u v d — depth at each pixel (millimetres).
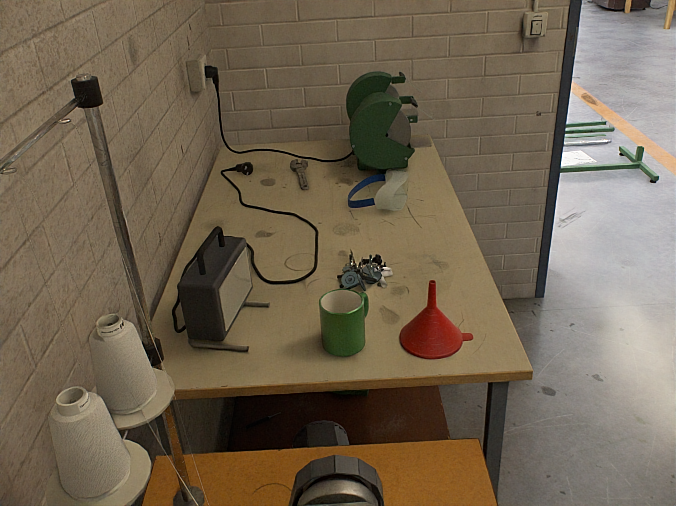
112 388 708
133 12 1355
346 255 1446
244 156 2027
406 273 1365
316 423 1664
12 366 787
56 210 934
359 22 2181
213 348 1170
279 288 1339
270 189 1790
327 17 2171
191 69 1816
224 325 1135
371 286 1328
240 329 1219
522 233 2602
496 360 1103
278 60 2237
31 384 832
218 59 2230
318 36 2201
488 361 1101
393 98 1720
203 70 1834
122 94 1254
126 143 1262
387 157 1762
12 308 795
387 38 2210
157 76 1512
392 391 2001
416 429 1856
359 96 1951
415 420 1888
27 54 872
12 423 780
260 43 2207
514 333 1166
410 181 1789
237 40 2200
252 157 2016
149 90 1440
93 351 697
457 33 2207
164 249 1489
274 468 1047
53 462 880
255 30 2186
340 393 1964
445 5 2161
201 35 2055
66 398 606
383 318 1227
